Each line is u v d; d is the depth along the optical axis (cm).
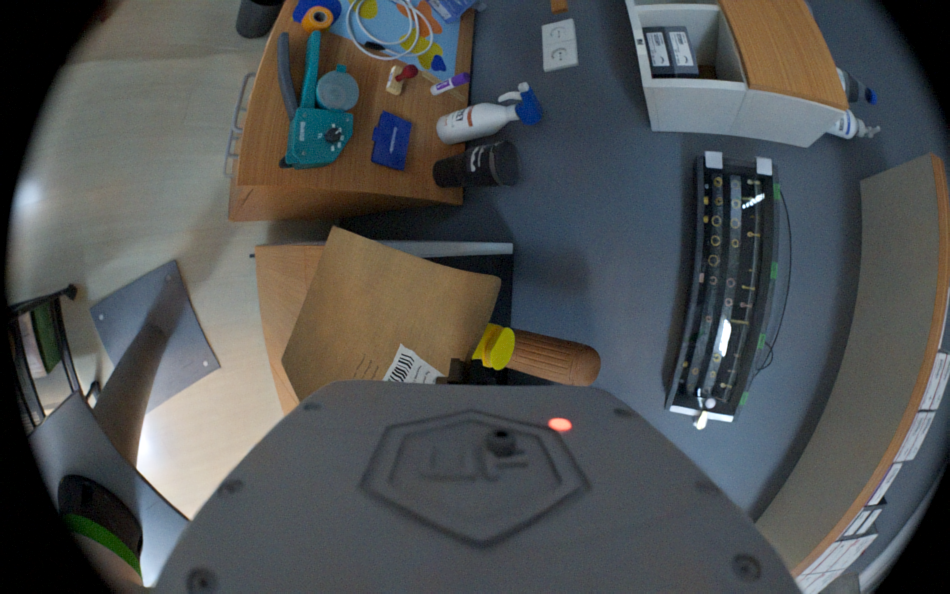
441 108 54.9
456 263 44.7
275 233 89.9
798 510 18.2
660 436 5.3
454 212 71.0
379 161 44.2
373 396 6.8
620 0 35.7
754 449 34.0
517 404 7.0
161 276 50.2
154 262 47.6
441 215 73.8
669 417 45.8
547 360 40.4
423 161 54.0
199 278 64.7
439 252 42.0
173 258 54.5
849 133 13.0
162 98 32.4
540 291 59.9
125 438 12.1
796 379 29.3
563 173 53.1
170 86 33.1
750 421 35.2
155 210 44.8
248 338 83.9
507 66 55.6
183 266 58.5
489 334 25.9
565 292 56.6
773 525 23.1
